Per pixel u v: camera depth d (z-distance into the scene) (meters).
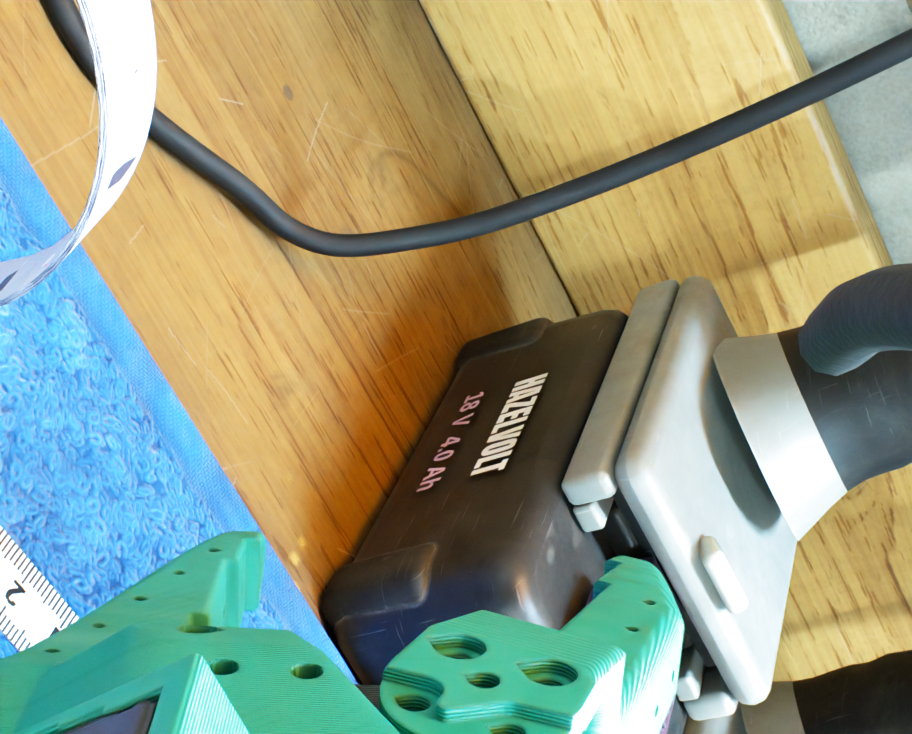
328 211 0.357
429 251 0.394
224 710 0.120
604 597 0.204
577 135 0.433
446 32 0.429
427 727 0.142
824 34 0.422
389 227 0.380
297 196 0.348
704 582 0.317
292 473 0.317
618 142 0.430
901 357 0.332
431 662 0.151
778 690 0.439
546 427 0.332
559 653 0.156
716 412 0.349
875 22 0.416
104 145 0.172
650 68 0.416
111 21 0.166
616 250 0.447
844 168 0.421
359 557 0.320
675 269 0.444
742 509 0.346
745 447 0.359
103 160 0.173
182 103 0.319
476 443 0.341
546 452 0.323
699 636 0.334
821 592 0.485
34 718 0.149
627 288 0.452
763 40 0.403
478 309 0.409
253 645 0.151
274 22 0.360
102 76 0.166
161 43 0.319
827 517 0.470
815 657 0.499
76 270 0.270
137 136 0.181
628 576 0.213
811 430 0.337
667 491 0.311
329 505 0.325
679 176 0.429
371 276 0.366
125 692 0.120
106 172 0.175
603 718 0.162
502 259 0.429
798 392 0.339
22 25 0.283
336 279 0.352
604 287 0.454
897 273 0.055
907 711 0.410
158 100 0.313
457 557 0.301
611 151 0.432
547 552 0.303
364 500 0.337
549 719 0.143
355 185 0.371
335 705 0.141
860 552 0.473
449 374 0.385
